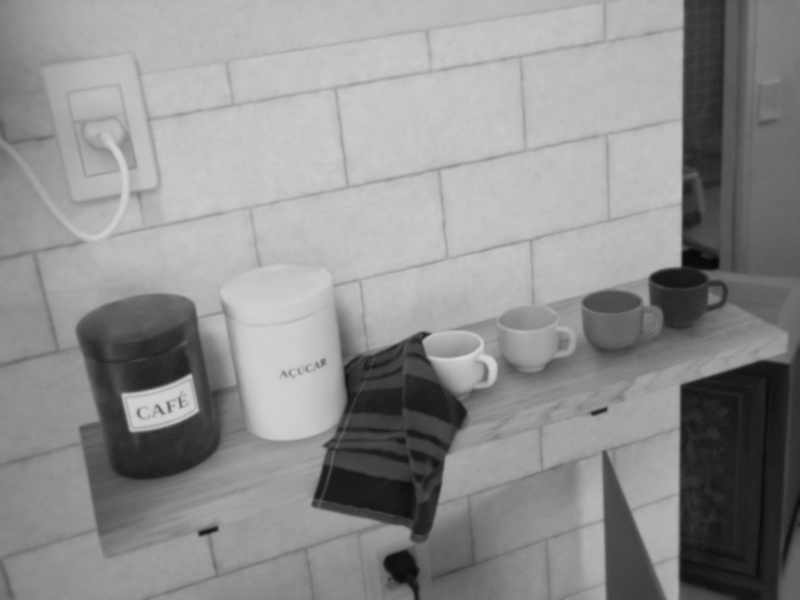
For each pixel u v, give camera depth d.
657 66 1.070
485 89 1.003
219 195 0.935
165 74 0.881
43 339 0.916
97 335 0.814
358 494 0.849
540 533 1.223
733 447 2.411
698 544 2.566
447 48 0.973
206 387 0.869
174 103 0.892
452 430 0.862
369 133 0.971
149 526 0.793
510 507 1.192
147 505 0.816
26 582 0.987
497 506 1.184
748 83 3.174
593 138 1.069
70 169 0.864
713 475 2.467
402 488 0.864
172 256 0.937
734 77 3.198
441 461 0.856
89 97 0.851
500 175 1.041
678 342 0.994
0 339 0.901
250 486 0.827
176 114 0.896
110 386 0.821
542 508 1.211
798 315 2.477
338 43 0.939
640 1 1.037
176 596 1.057
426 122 0.990
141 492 0.835
